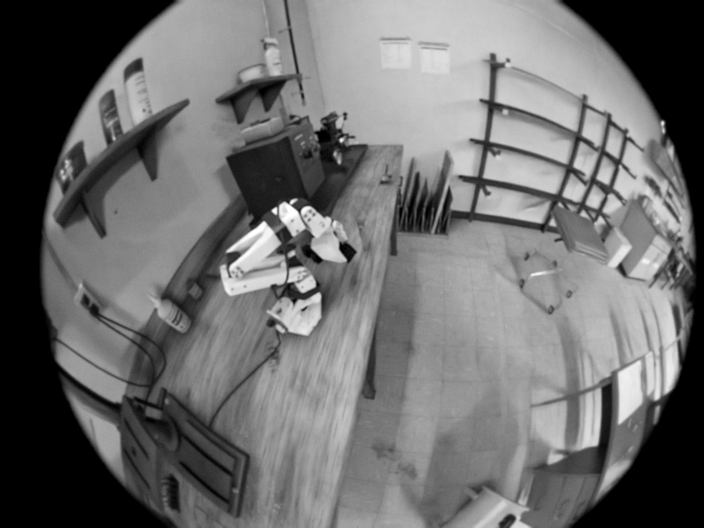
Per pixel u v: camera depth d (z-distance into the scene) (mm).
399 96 1196
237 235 671
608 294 1100
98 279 178
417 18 618
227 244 625
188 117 376
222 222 654
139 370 272
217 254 617
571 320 1093
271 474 212
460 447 773
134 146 209
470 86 986
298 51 774
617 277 1170
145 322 347
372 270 499
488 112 1081
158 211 384
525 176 1407
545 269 1449
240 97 525
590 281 1256
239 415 289
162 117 199
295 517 147
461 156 1477
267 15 366
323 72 1088
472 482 594
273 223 268
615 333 836
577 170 1019
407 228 1830
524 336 1129
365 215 644
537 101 844
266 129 440
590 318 1038
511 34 466
